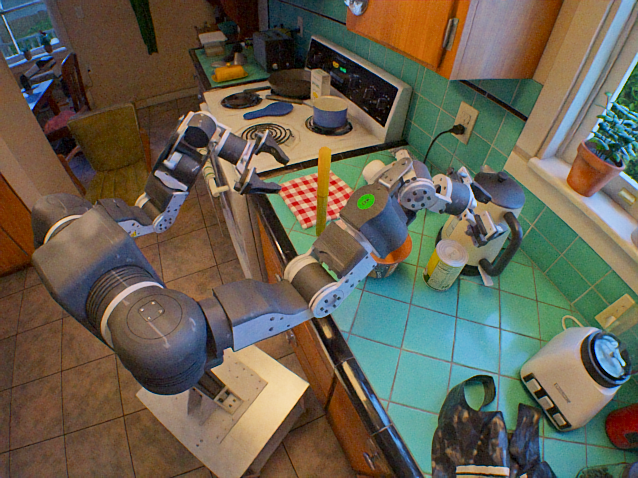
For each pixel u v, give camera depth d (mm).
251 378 926
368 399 514
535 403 509
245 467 752
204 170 1088
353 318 631
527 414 475
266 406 879
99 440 1075
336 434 1065
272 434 824
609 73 490
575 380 431
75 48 2350
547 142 619
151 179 562
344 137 1101
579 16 431
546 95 566
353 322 625
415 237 789
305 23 1477
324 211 698
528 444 447
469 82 752
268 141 628
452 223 686
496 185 588
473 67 494
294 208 818
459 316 641
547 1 438
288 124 1147
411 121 1037
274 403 888
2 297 1466
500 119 709
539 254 725
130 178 2056
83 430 1088
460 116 823
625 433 407
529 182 688
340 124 1104
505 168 744
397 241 445
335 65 1238
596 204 557
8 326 1349
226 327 329
